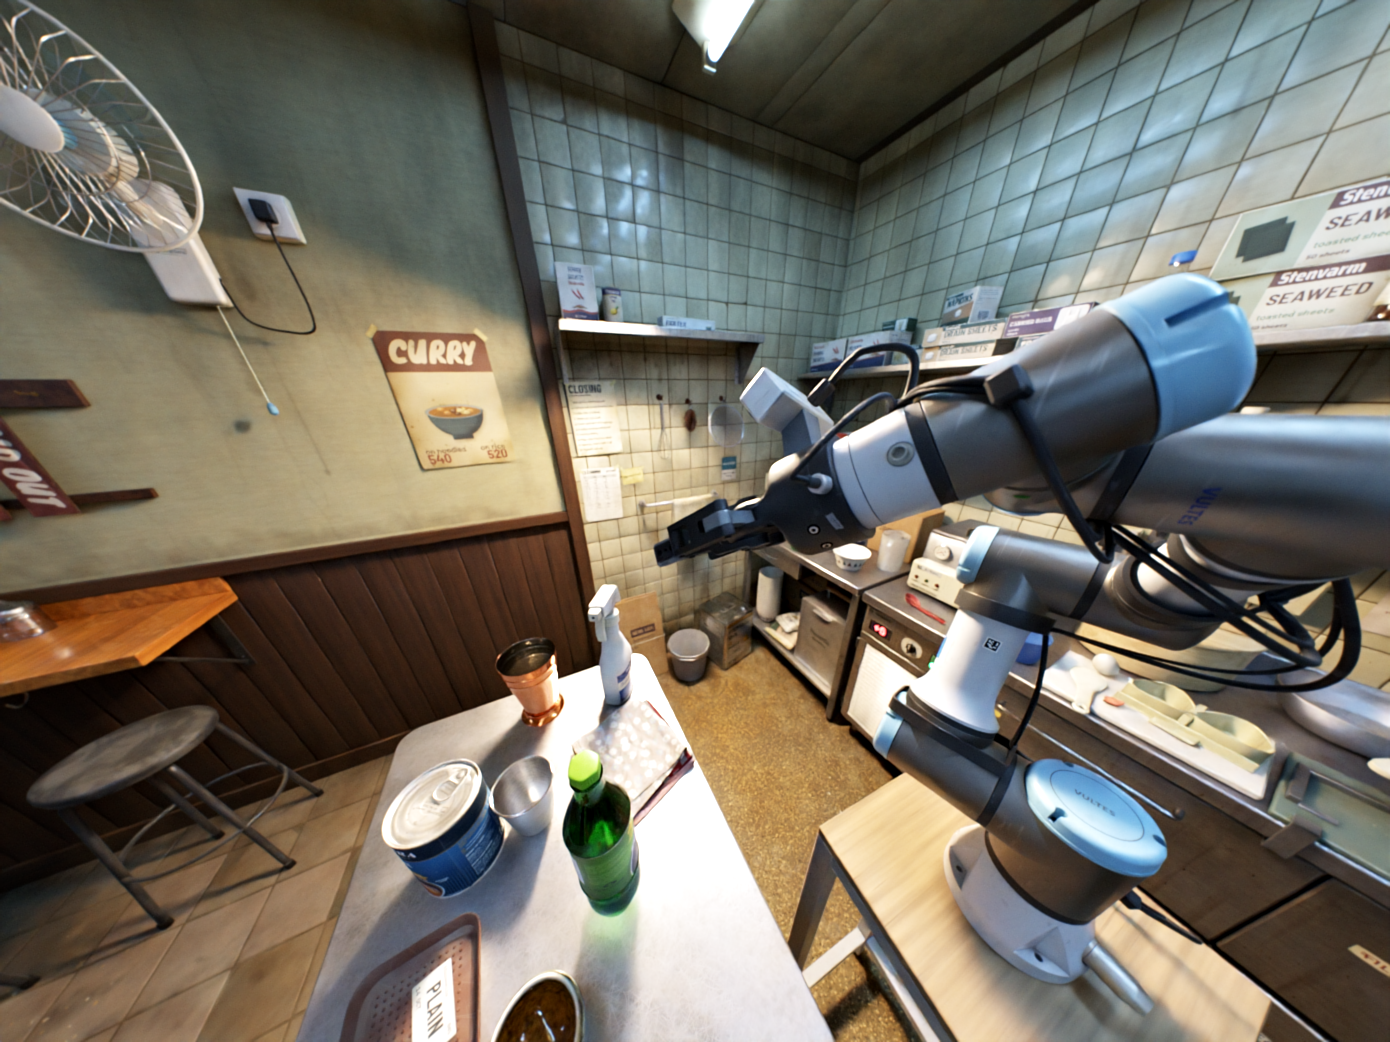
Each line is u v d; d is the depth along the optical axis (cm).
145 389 85.5
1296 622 20.6
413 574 128.3
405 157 90.1
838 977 91.0
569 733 55.0
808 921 55.0
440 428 115.0
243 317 85.9
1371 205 56.8
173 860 116.3
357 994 30.3
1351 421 13.9
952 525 120.1
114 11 67.1
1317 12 65.2
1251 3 70.3
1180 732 67.9
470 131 93.4
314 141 82.9
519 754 51.9
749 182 129.1
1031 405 14.1
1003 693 90.9
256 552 106.3
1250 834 60.1
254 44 74.8
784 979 31.6
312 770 137.8
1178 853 68.3
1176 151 80.9
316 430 102.1
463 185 96.6
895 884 40.8
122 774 85.9
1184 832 67.0
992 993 33.3
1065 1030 31.4
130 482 90.0
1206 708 69.3
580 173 106.7
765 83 107.5
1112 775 74.8
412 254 97.2
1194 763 63.6
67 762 88.3
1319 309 62.0
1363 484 13.2
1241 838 61.0
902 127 126.6
